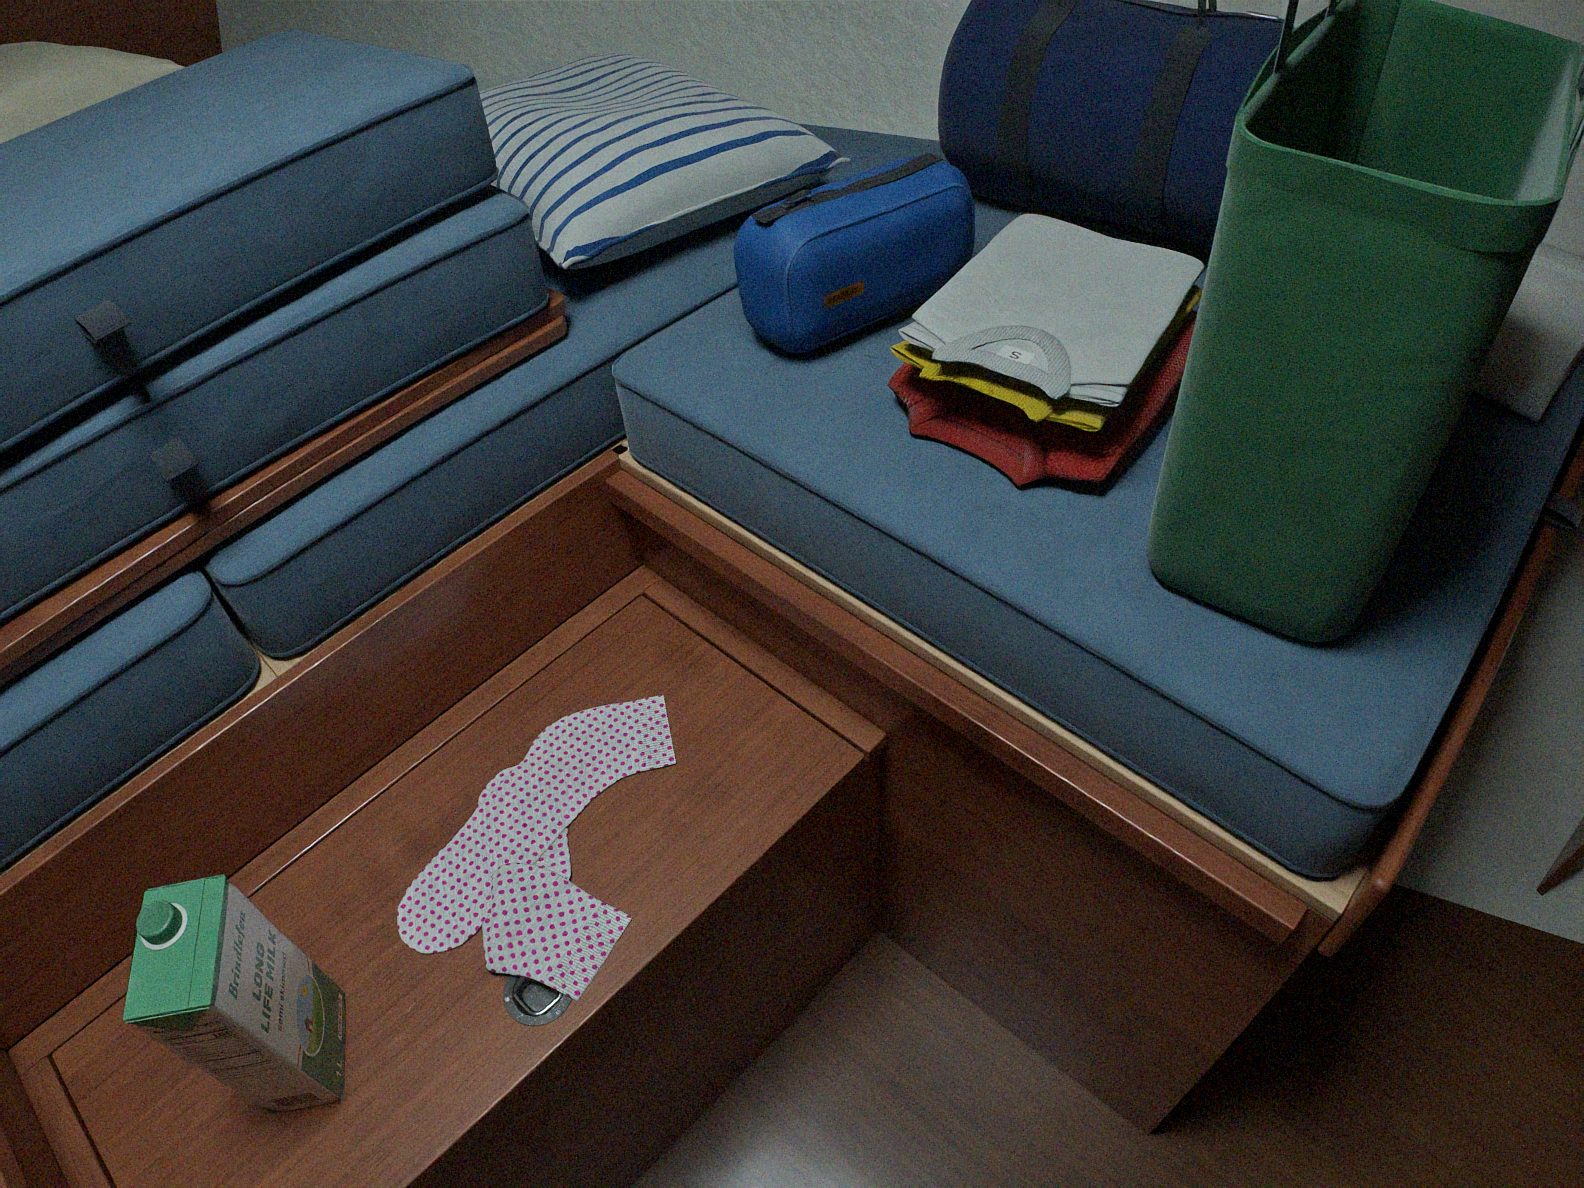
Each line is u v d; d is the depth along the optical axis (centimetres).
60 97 95.1
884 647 78.4
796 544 81.2
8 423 57.8
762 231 76.6
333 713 81.6
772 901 89.7
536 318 86.0
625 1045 81.4
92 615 66.5
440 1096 68.2
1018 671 70.3
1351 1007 109.2
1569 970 109.4
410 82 71.3
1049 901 86.0
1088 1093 105.3
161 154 65.3
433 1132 66.4
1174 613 64.1
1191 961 75.6
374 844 82.5
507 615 92.3
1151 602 64.7
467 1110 67.5
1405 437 47.7
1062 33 85.7
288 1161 64.9
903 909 110.5
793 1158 102.4
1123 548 68.0
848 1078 108.1
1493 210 38.5
